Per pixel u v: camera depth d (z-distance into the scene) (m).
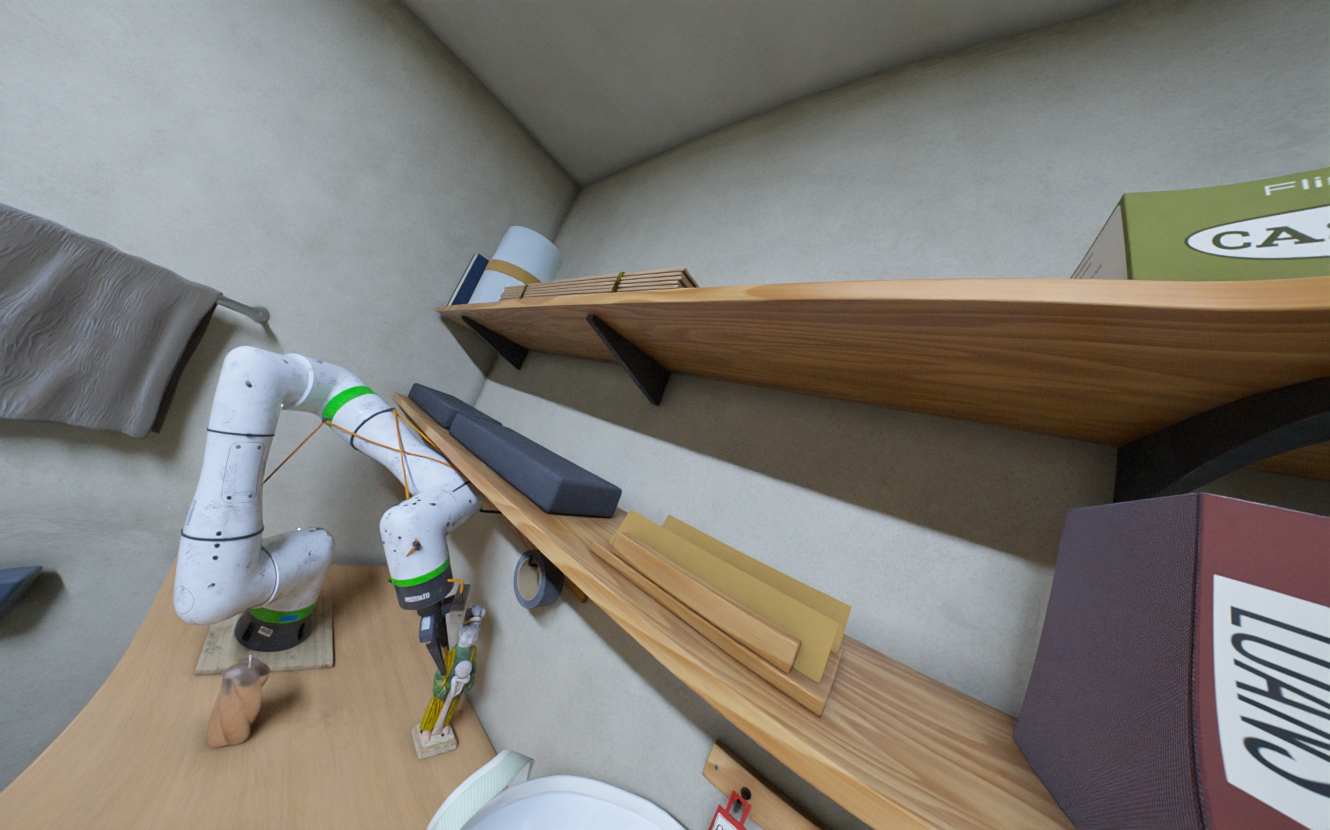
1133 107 0.353
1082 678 0.170
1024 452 0.335
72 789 0.299
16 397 0.433
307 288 0.827
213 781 0.340
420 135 0.959
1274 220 0.136
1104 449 0.291
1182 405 0.190
